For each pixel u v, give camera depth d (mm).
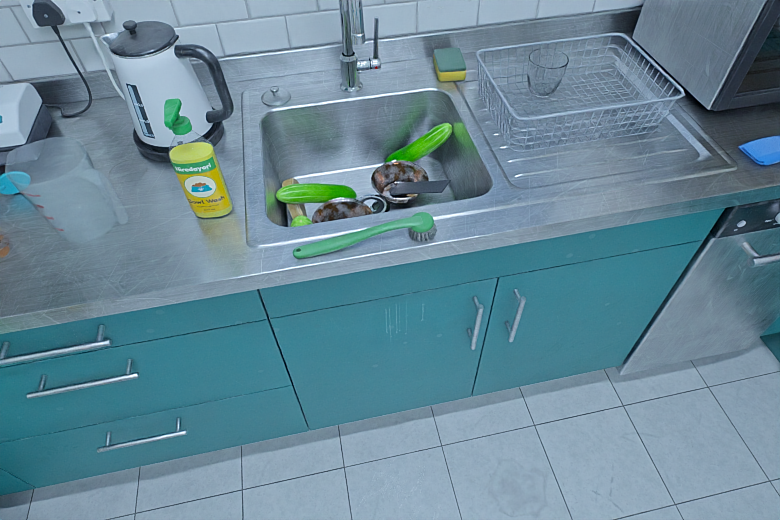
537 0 1241
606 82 1206
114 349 980
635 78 1146
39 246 894
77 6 981
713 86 1067
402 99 1195
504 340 1284
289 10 1138
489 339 1263
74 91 1163
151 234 908
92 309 828
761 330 1555
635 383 1688
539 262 1059
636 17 1320
